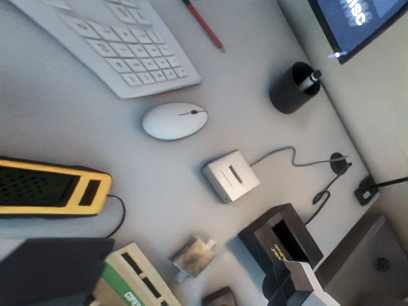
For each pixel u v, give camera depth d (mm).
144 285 369
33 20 393
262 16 625
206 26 516
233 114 529
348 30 446
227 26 557
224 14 559
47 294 52
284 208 478
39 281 54
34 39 390
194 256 409
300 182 608
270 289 101
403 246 883
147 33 440
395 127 663
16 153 356
